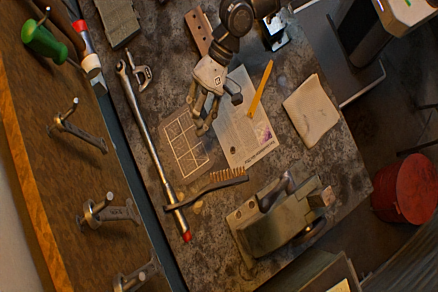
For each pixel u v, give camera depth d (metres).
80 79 0.679
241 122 1.163
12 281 0.265
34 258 0.321
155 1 1.204
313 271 1.049
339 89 1.846
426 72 2.128
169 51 1.186
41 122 0.385
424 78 2.123
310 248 1.329
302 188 0.809
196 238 1.127
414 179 1.635
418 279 1.560
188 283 1.113
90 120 0.639
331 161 1.154
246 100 1.170
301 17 1.884
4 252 0.270
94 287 0.354
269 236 0.816
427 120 1.903
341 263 1.004
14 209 0.317
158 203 1.136
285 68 1.183
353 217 2.031
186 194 1.140
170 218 1.132
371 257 2.008
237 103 0.859
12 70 0.343
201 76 0.859
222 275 1.116
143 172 1.146
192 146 1.152
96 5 1.169
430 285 1.417
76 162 0.465
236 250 1.124
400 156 2.069
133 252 0.570
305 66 1.184
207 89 0.860
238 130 1.160
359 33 1.638
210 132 1.160
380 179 1.876
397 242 2.017
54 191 0.351
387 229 2.025
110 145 0.732
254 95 1.172
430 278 1.477
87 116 0.627
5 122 0.317
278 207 0.805
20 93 0.347
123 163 1.001
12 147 0.315
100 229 0.455
